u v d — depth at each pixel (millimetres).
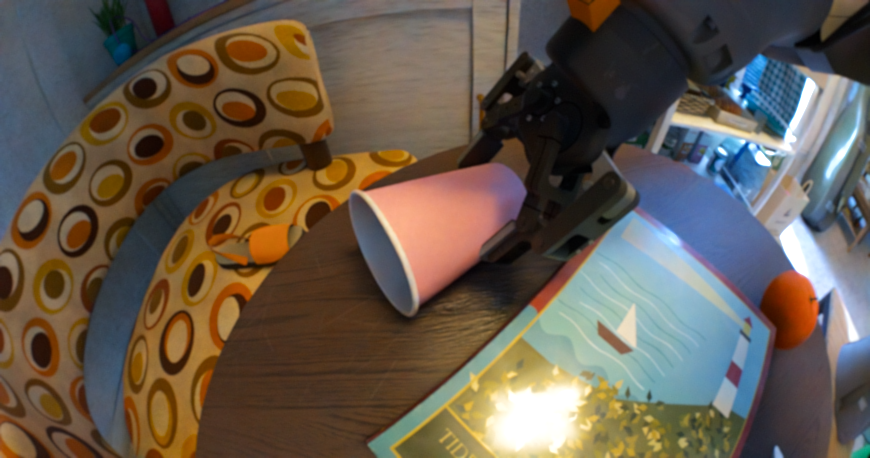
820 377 88
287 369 190
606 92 114
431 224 171
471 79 528
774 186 536
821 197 617
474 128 608
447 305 218
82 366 207
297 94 397
